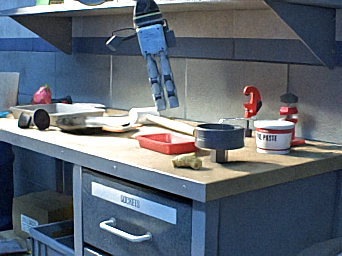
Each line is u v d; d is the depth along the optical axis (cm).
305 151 152.4
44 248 199.6
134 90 228.7
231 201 128.4
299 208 146.0
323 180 151.7
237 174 124.8
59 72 268.9
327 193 153.8
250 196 132.5
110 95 240.7
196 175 123.3
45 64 277.9
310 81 167.9
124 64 232.0
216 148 131.6
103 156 142.6
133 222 139.7
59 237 235.2
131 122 194.7
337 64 160.6
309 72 167.9
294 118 162.1
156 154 145.3
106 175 160.3
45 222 231.8
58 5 199.2
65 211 235.9
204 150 151.7
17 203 246.0
